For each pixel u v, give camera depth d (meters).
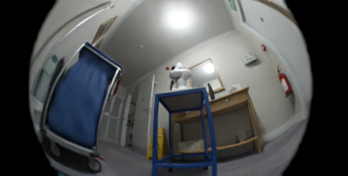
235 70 1.294
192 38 2.007
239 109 1.012
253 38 1.049
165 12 1.460
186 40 2.064
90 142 0.320
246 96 0.775
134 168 0.609
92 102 0.438
